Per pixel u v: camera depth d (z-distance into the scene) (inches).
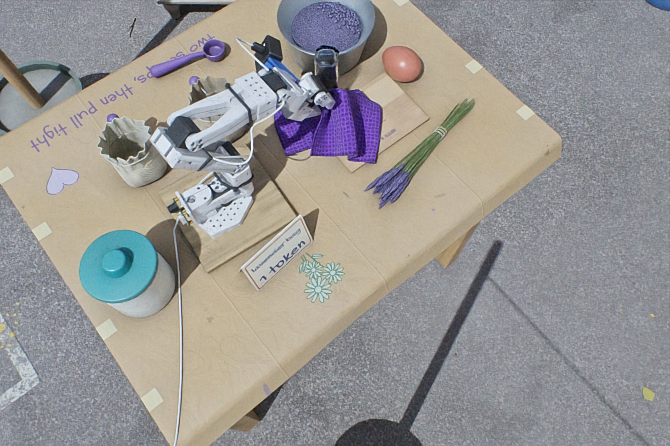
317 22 39.00
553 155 38.42
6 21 77.78
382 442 56.65
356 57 38.64
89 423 57.43
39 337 60.85
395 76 38.40
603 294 62.66
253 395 32.03
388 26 41.62
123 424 57.38
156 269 29.80
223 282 33.90
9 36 76.78
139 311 31.67
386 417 57.57
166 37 76.84
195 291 33.68
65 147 37.58
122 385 58.86
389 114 38.42
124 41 76.55
